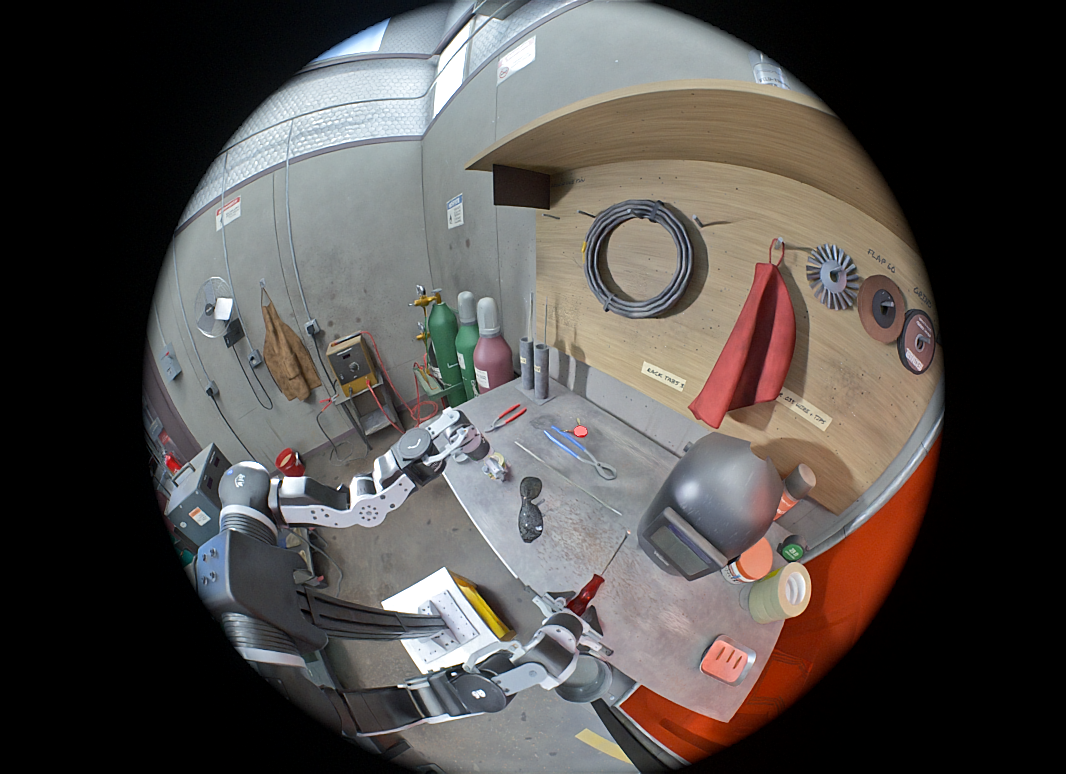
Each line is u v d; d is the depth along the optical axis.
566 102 0.314
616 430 0.683
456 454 0.589
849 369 0.163
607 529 0.434
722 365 0.344
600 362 0.686
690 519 0.260
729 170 0.201
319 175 0.594
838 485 0.195
